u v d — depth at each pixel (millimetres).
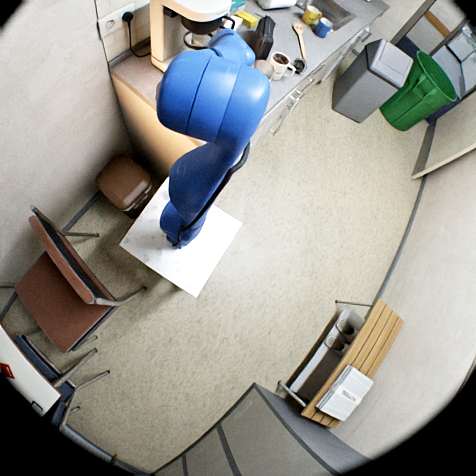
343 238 1857
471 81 3129
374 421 854
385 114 2356
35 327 1175
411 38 3310
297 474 504
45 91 643
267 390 1385
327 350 1445
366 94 1888
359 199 1996
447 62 3857
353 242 1868
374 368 1159
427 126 2586
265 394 1229
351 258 1825
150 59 878
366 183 2064
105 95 949
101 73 830
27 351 774
